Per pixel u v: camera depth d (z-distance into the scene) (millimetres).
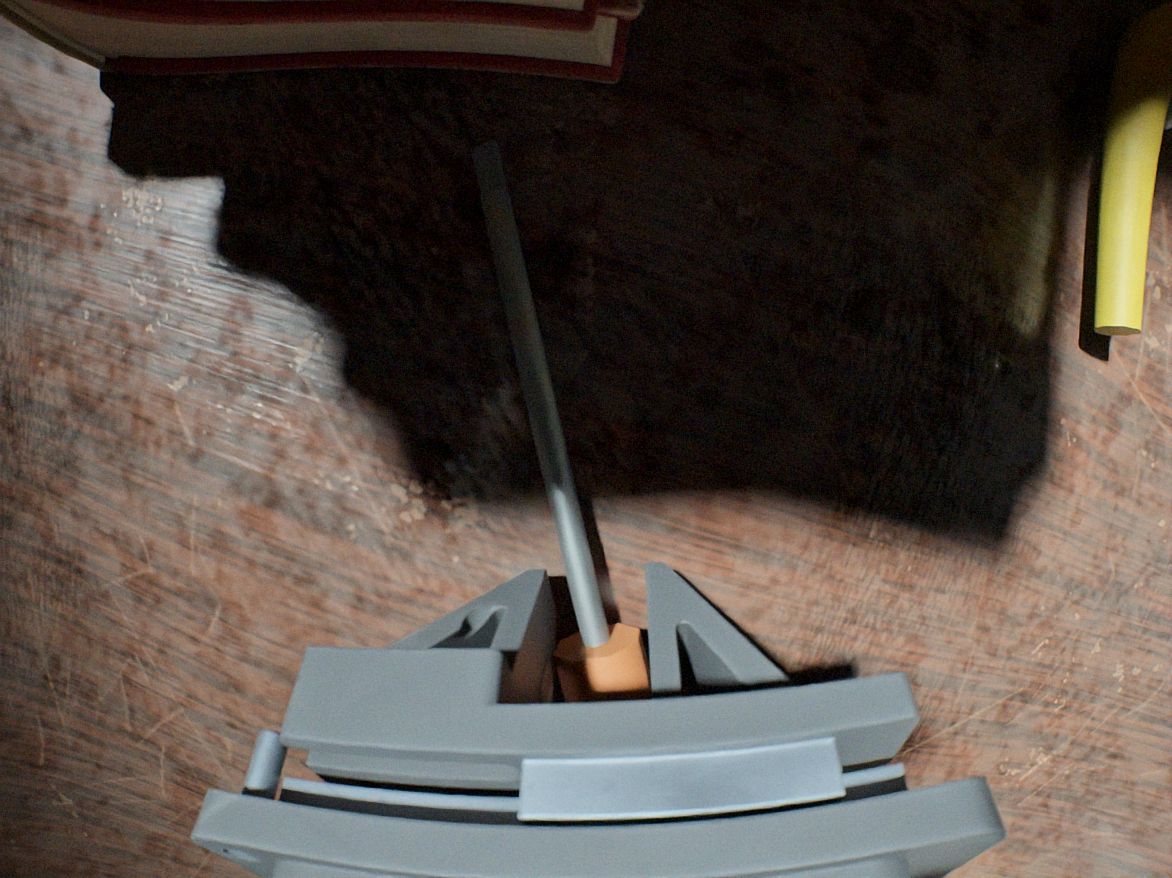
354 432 136
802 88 130
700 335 137
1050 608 154
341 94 124
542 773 72
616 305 135
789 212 134
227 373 132
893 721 69
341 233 129
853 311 138
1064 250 139
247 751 146
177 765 146
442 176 129
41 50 117
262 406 134
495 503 140
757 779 68
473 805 74
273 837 63
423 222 130
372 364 134
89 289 126
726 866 58
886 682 73
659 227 133
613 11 94
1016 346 142
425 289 132
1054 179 135
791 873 59
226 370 132
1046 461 147
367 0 87
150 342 130
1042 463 147
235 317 130
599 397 138
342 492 138
